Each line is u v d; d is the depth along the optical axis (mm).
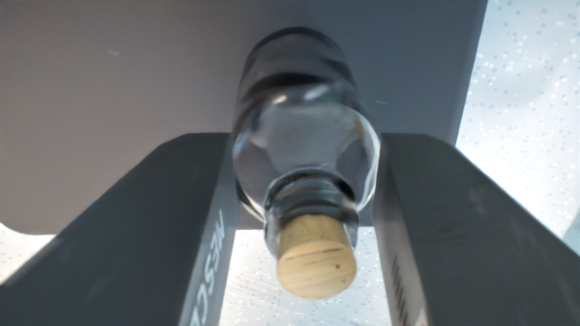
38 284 66
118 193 83
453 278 66
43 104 168
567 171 201
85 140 177
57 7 150
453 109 177
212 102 171
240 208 199
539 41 168
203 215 78
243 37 158
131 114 172
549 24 165
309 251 78
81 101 169
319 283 82
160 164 91
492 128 188
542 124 188
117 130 176
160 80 165
